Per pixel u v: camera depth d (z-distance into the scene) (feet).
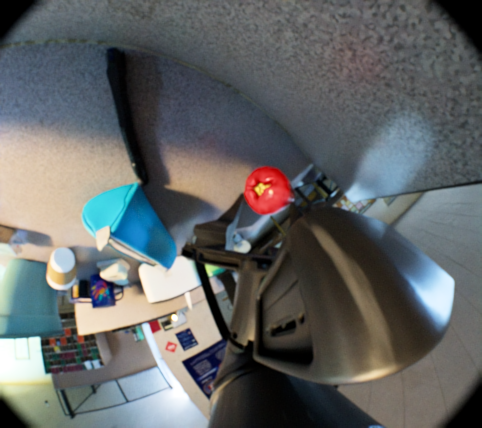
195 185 0.562
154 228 0.495
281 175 0.360
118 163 0.252
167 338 2.309
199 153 0.429
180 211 0.650
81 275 0.400
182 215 0.687
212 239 0.317
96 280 0.494
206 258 0.328
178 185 0.502
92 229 0.204
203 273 0.302
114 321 0.591
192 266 1.108
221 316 0.250
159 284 0.789
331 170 0.557
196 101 0.247
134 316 0.797
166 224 0.665
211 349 2.631
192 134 0.345
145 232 0.419
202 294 1.514
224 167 0.563
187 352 2.218
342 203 9.918
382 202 6.075
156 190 0.448
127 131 0.183
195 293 1.475
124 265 0.657
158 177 0.407
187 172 0.474
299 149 0.705
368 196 0.293
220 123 0.357
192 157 0.427
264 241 20.143
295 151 0.707
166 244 0.646
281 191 0.352
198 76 0.176
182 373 1.511
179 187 0.515
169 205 0.565
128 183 0.333
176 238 0.852
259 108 0.354
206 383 1.459
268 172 0.368
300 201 13.571
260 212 0.425
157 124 0.246
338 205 10.351
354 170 0.255
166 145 0.324
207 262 0.309
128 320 0.715
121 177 0.295
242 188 0.786
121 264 0.617
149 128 0.240
